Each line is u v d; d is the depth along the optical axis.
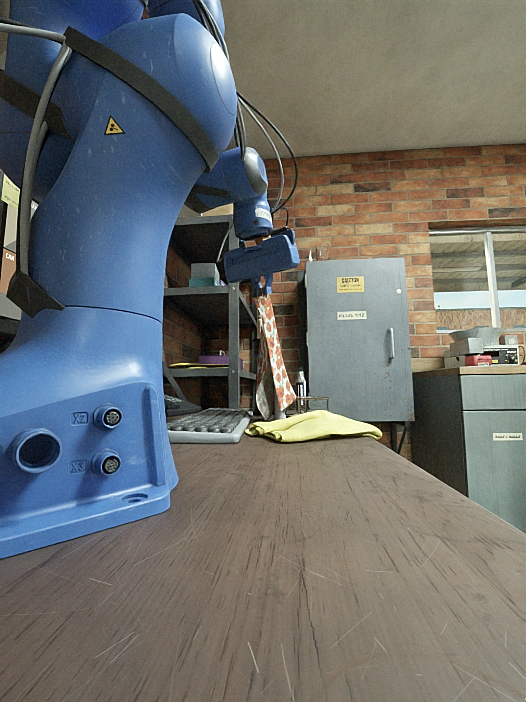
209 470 0.307
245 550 0.155
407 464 0.320
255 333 2.027
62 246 0.221
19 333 0.224
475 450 1.286
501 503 1.254
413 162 2.077
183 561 0.145
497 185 2.005
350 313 1.744
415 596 0.118
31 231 0.233
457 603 0.113
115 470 0.199
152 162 0.239
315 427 0.482
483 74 1.557
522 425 1.277
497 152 2.028
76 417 0.194
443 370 1.468
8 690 0.079
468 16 1.297
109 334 0.224
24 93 0.247
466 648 0.093
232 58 1.488
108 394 0.209
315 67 1.535
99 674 0.085
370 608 0.112
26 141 0.264
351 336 1.731
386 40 1.405
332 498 0.226
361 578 0.130
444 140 2.007
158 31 0.213
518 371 1.299
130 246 0.240
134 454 0.218
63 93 0.238
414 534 0.168
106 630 0.102
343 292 1.761
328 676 0.085
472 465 1.281
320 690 0.081
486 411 1.298
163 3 0.412
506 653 0.090
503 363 1.565
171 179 0.255
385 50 1.450
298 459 0.350
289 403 0.744
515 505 1.248
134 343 0.238
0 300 0.517
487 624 0.102
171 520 0.191
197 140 0.243
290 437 0.450
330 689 0.081
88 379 0.205
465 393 1.313
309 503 0.217
